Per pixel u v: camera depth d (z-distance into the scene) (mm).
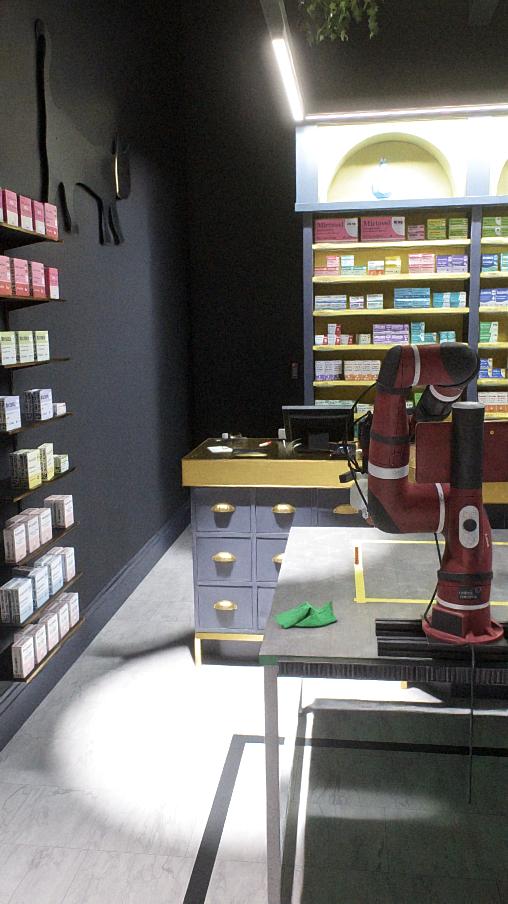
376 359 5544
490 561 1979
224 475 3660
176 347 6313
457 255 5109
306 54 5293
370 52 5236
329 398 5636
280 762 3024
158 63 5710
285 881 2375
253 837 2582
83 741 3206
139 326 5223
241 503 3708
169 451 6083
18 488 2967
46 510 3124
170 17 6078
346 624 2199
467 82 5186
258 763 3020
